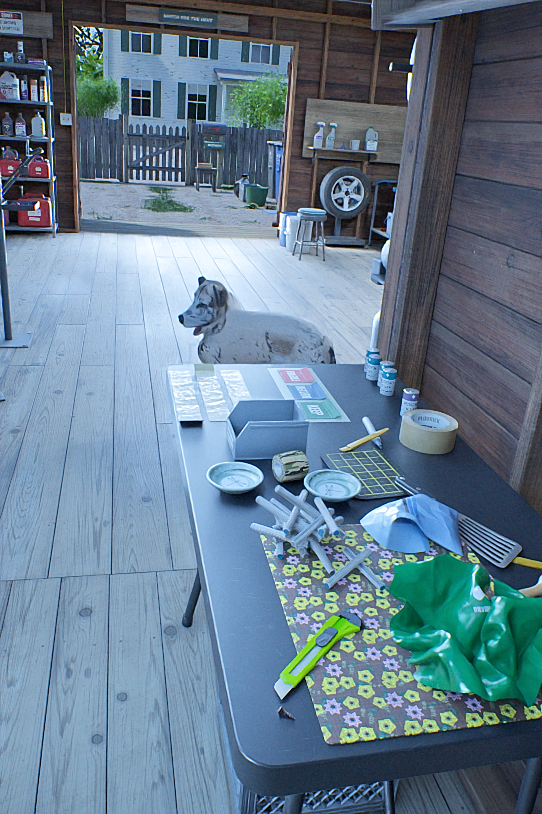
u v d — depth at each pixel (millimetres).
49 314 4603
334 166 8097
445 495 1165
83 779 1417
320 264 6952
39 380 3485
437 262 1722
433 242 1698
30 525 2276
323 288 5926
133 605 1943
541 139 1299
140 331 4387
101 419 3098
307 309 5210
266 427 1215
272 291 5681
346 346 4399
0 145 7271
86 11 6938
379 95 7875
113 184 13209
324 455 1268
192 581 2064
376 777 682
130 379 3588
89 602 1939
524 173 1357
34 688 1634
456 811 1407
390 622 808
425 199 1650
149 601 1964
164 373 3704
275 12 7224
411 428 1315
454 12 1270
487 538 1043
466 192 1591
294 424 1226
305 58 7553
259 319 2840
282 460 1144
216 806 1383
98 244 7132
